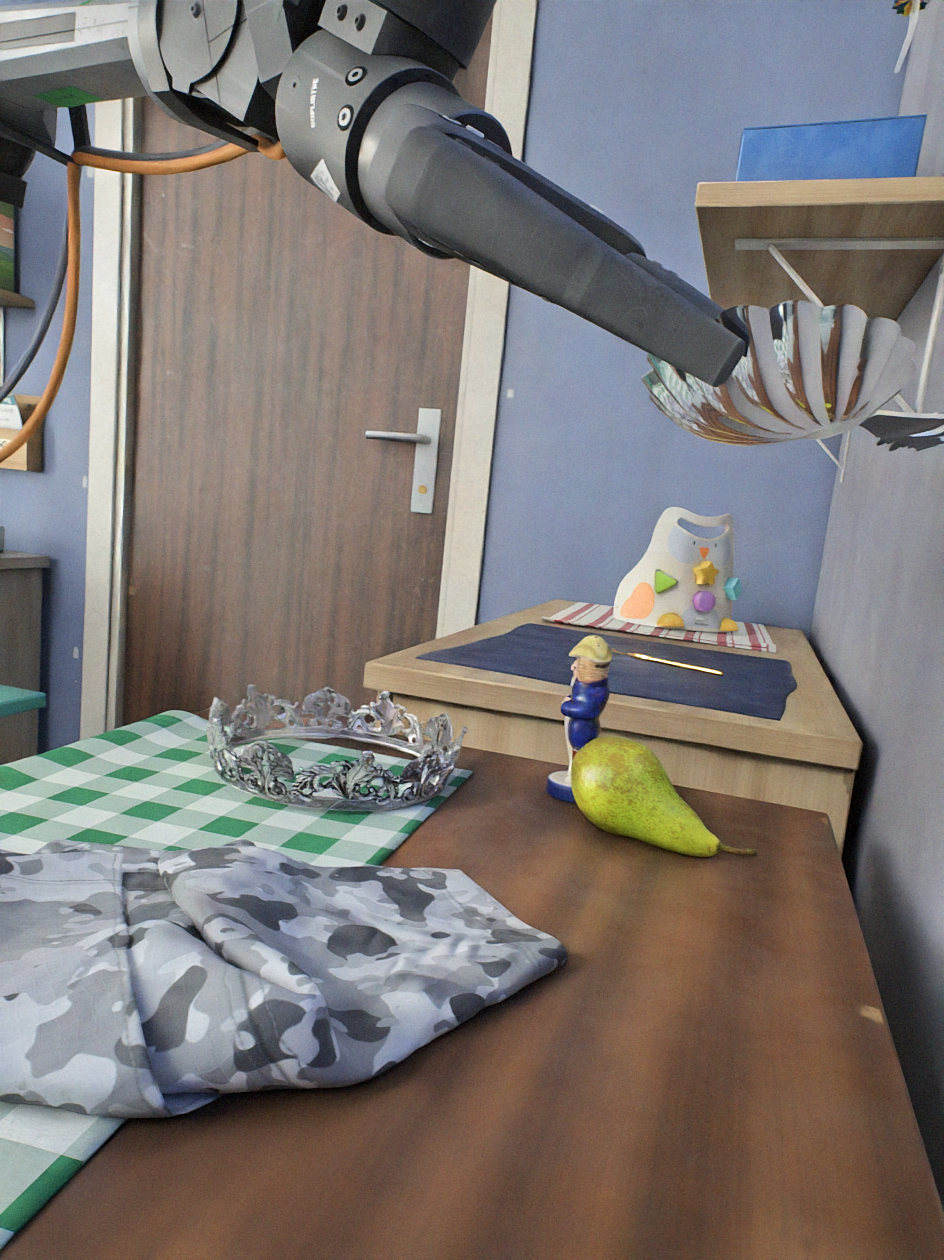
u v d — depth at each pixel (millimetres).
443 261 1668
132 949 309
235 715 627
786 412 231
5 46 450
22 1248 223
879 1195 270
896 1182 276
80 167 539
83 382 1905
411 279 1691
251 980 280
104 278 1848
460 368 1682
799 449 1498
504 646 984
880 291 895
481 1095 293
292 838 488
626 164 1530
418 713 820
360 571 1791
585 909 438
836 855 550
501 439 1648
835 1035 351
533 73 1559
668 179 1513
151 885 407
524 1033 330
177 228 1825
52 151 521
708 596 1286
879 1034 356
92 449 1905
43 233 1891
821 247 768
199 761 605
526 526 1652
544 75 1554
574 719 594
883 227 717
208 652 1919
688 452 1551
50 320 554
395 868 458
